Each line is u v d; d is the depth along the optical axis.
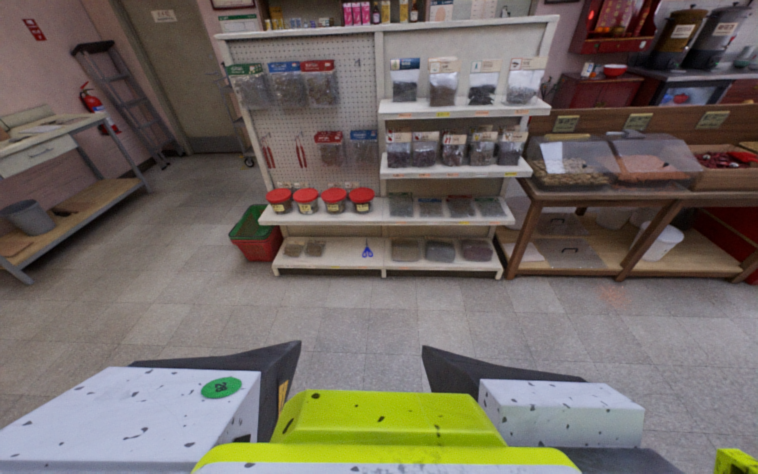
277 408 0.093
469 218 1.666
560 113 1.510
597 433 0.068
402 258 1.890
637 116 1.492
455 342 1.589
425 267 1.882
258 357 0.090
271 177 1.879
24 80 2.463
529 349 1.537
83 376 1.539
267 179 1.870
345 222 1.721
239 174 3.421
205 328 1.741
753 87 2.520
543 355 1.507
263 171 1.833
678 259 1.838
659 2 2.528
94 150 3.036
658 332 1.577
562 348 1.532
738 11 2.385
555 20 1.243
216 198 2.992
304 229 2.158
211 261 2.219
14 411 1.415
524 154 1.669
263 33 1.343
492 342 1.579
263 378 0.074
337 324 1.718
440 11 4.819
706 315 1.645
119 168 3.310
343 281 1.988
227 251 2.304
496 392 0.071
